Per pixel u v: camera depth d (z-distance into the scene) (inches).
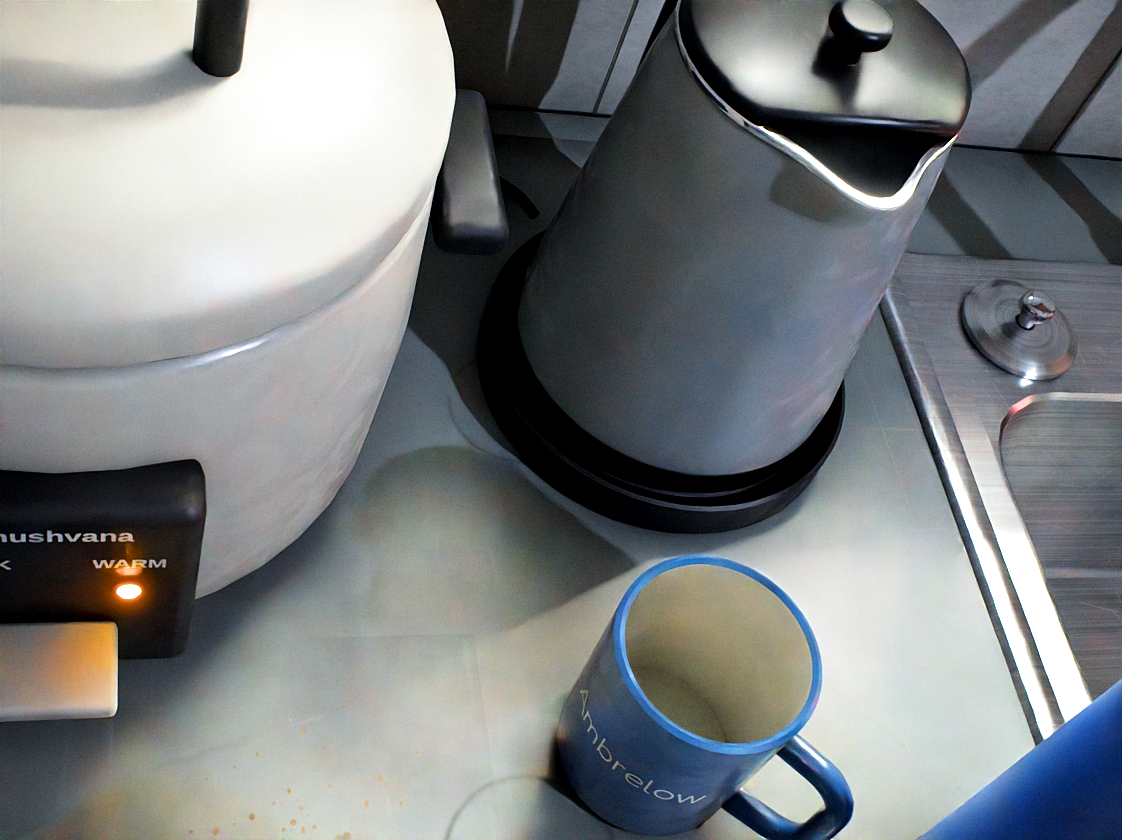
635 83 23.14
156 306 16.43
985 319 31.66
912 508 28.49
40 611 19.55
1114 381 32.00
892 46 22.09
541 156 31.57
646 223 22.88
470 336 28.12
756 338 23.32
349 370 20.14
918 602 27.19
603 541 26.15
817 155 26.81
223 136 17.07
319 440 20.80
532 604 25.01
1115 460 33.76
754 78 20.94
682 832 23.06
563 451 26.06
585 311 24.60
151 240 16.36
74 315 16.11
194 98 17.20
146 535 18.42
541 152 31.64
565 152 31.84
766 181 21.30
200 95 17.25
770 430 25.38
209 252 16.67
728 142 21.25
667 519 26.19
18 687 19.05
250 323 17.31
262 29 18.14
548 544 25.81
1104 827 18.09
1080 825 18.46
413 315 28.05
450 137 22.28
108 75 16.95
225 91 17.41
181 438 18.41
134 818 21.17
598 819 23.04
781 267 22.23
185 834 21.23
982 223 34.14
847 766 24.76
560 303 25.16
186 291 16.57
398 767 22.68
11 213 15.88
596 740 21.80
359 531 24.96
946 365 30.92
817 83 21.18
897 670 26.18
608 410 25.23
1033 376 31.23
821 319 23.30
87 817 21.01
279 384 18.78
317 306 18.05
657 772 21.10
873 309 24.59
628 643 23.59
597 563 25.85
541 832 22.67
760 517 27.06
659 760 20.83
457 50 30.64
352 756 22.59
